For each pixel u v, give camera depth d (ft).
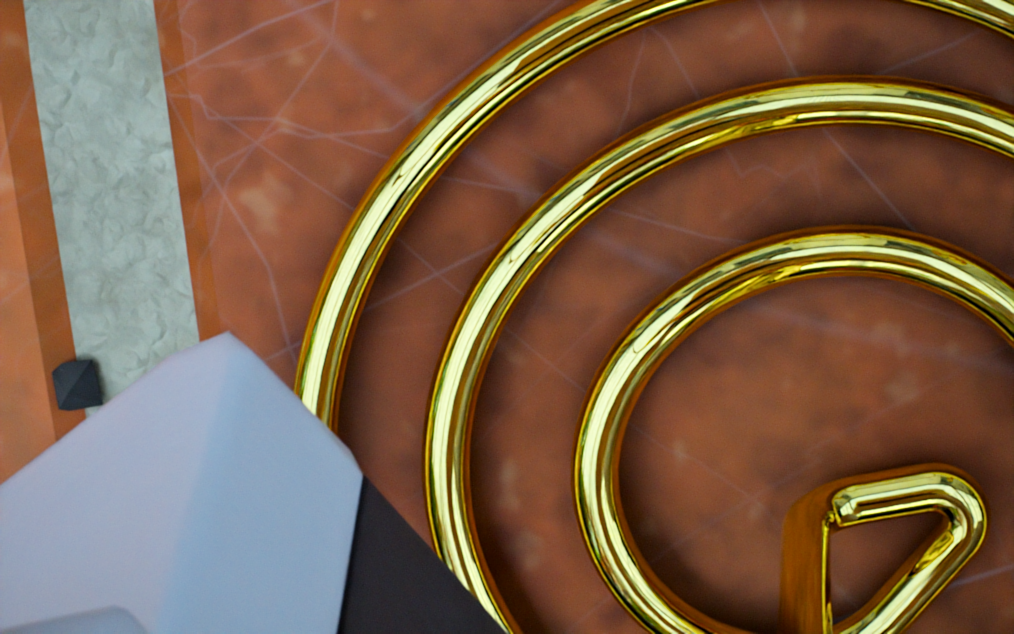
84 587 0.186
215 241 0.420
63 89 0.418
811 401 0.416
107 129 0.420
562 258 0.413
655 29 0.399
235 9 0.407
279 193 0.416
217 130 0.414
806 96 0.388
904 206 0.403
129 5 0.412
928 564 0.410
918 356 0.411
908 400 0.414
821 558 0.385
